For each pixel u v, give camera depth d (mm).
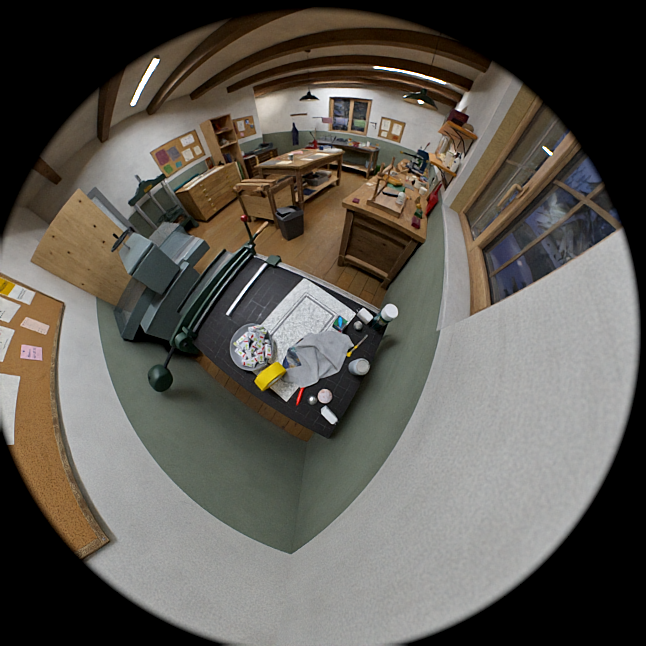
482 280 343
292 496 522
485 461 82
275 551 172
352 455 467
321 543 174
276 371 561
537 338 75
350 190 2474
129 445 217
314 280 786
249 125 1424
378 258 1444
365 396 745
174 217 1716
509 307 146
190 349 726
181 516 145
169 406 611
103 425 166
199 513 198
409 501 143
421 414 296
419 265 853
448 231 540
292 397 649
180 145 847
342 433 708
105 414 203
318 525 256
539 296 75
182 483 270
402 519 118
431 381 330
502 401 109
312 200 2319
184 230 2316
